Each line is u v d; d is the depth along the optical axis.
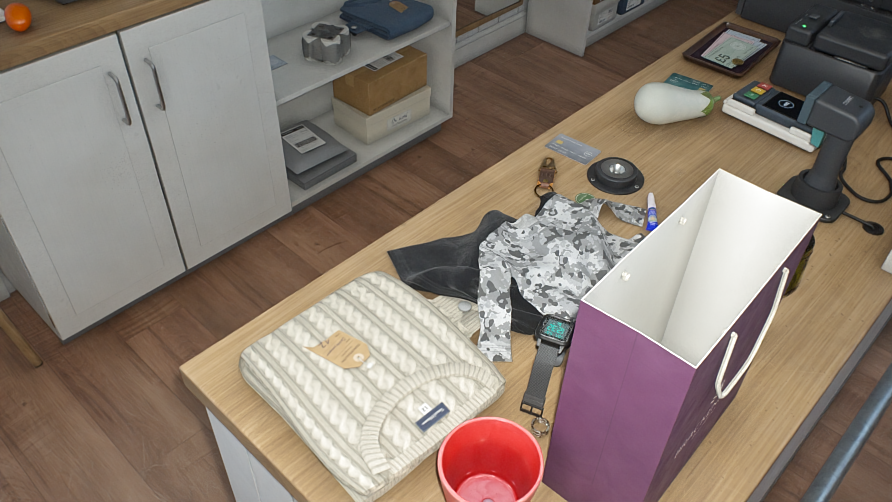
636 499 0.746
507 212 1.202
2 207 1.748
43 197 1.809
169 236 2.155
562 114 3.104
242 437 0.904
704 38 1.625
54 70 1.681
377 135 2.755
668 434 0.662
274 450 0.876
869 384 2.118
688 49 1.585
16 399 2.018
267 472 0.927
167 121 1.962
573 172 1.283
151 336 2.188
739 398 0.945
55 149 1.772
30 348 2.058
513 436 0.804
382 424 0.845
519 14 3.532
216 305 2.283
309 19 2.619
